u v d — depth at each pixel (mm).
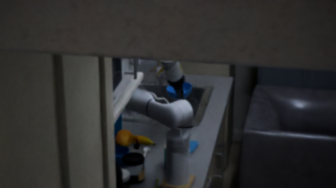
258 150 3592
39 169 1122
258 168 3629
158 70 2889
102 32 552
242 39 533
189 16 534
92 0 544
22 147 1020
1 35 570
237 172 4657
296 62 531
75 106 1325
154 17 539
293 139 3531
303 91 4096
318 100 4046
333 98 4047
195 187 2651
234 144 5057
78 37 558
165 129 3147
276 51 531
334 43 520
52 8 553
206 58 544
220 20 530
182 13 534
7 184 905
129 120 3232
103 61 1645
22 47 571
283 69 4379
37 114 1099
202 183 2680
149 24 542
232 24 530
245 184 3683
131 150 2948
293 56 530
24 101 1023
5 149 892
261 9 521
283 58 532
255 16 524
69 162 1286
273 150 3573
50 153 1193
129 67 2389
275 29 525
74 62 1368
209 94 3534
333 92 4074
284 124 4067
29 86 1048
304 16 517
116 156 2883
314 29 519
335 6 510
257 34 529
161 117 2551
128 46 553
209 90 3587
